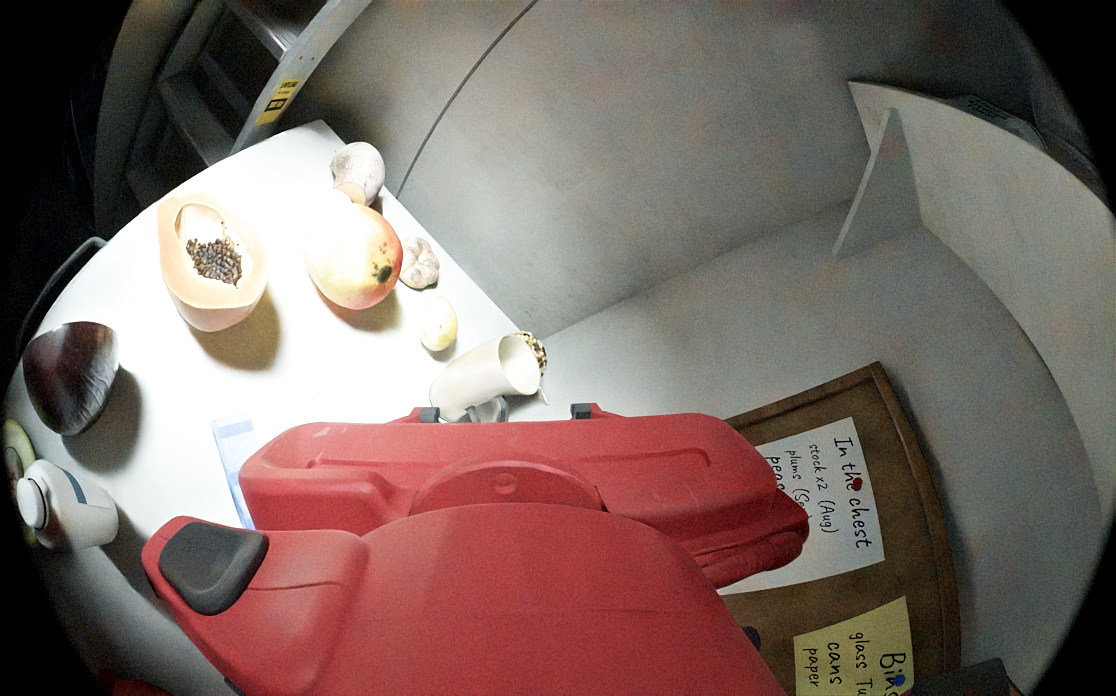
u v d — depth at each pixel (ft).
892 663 0.370
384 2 1.067
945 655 0.255
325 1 0.966
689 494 0.324
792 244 1.659
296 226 1.196
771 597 0.747
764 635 0.680
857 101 1.036
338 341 1.267
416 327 1.643
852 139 1.287
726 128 1.484
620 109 1.525
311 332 1.171
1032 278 0.359
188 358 0.709
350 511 0.255
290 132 1.203
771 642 0.652
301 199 1.236
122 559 0.276
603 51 1.307
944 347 0.775
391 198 1.737
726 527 0.323
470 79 1.468
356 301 1.190
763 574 0.808
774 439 1.079
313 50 0.912
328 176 1.391
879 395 0.882
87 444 0.278
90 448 0.288
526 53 1.351
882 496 0.701
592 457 0.405
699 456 0.418
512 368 1.592
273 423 0.905
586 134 1.651
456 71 1.433
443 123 1.661
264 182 1.066
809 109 1.265
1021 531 0.261
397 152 1.794
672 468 0.391
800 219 1.731
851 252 1.317
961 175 0.579
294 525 0.249
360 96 1.513
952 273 0.848
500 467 0.295
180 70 0.630
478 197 1.986
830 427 0.954
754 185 1.669
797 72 1.138
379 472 0.355
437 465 0.377
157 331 0.609
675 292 2.063
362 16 1.113
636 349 1.941
